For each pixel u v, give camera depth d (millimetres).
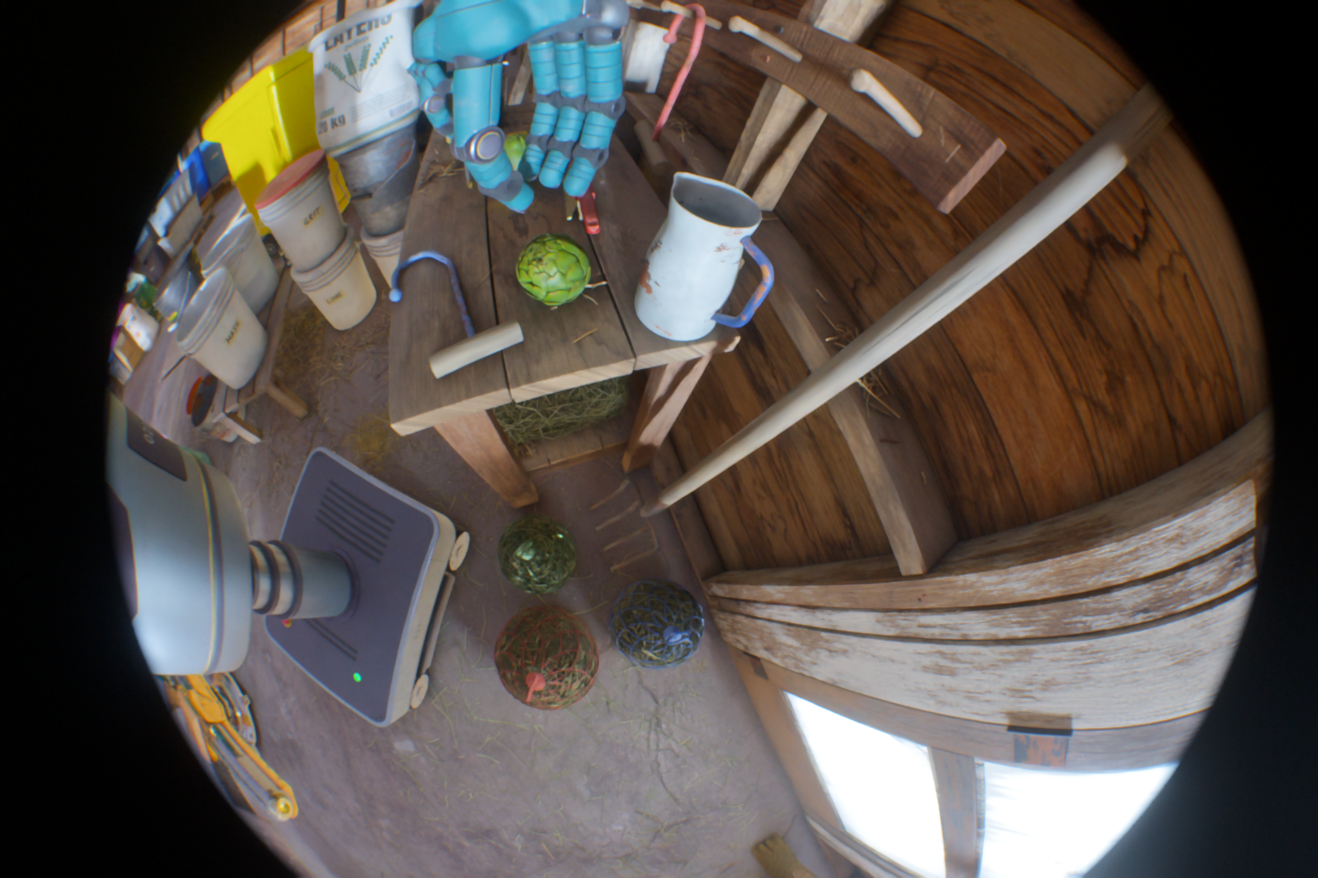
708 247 345
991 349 272
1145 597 87
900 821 378
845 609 465
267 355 619
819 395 354
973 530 334
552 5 92
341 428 914
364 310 1047
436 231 446
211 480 171
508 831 587
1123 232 94
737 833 768
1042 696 168
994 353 270
